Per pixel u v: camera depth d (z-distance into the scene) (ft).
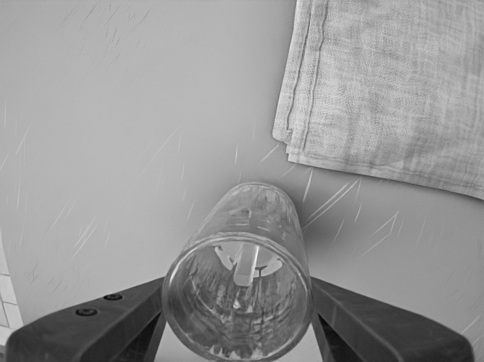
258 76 0.645
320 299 0.392
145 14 0.642
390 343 0.237
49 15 0.658
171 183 0.697
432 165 0.618
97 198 0.718
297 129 0.629
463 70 0.564
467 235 0.658
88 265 0.749
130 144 0.691
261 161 0.673
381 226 0.673
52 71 0.679
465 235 0.659
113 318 0.284
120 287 0.751
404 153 0.615
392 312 0.300
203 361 0.766
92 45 0.662
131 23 0.648
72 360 0.210
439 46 0.562
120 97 0.676
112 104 0.680
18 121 0.707
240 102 0.657
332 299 0.352
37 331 0.233
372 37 0.573
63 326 0.252
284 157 0.667
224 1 0.625
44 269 0.765
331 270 0.698
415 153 0.612
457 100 0.576
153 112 0.675
